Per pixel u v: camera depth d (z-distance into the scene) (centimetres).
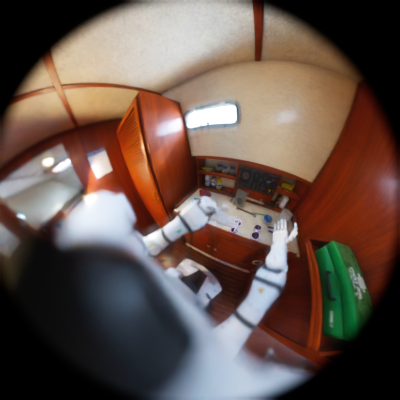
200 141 59.5
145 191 76.7
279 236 23.5
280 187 47.1
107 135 39.8
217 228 49.9
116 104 20.2
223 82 16.2
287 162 31.7
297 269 18.1
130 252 6.9
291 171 33.0
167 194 64.8
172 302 5.1
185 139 59.5
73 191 78.4
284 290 16.9
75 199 94.0
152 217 131.3
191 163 79.1
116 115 32.5
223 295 59.8
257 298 9.9
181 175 72.4
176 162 61.7
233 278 76.0
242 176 60.3
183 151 63.5
